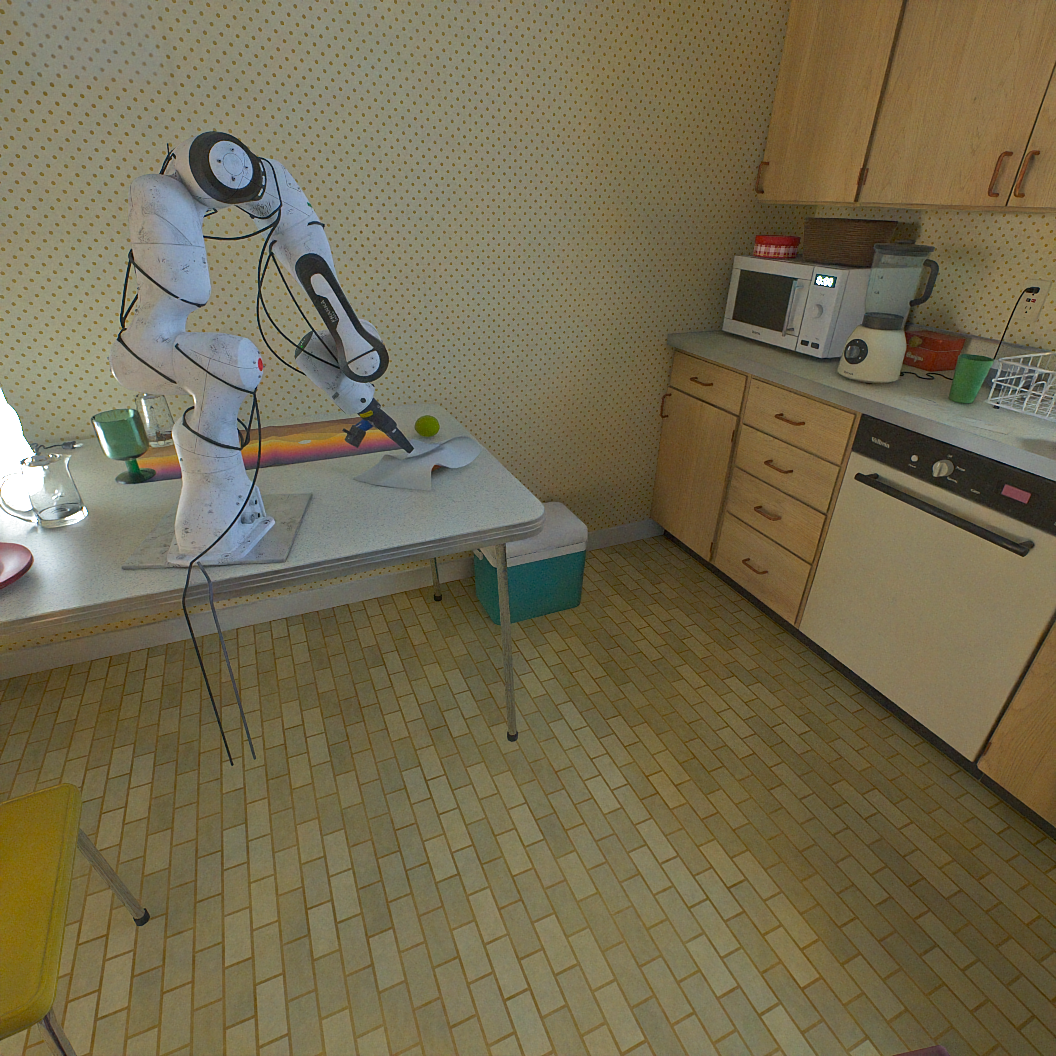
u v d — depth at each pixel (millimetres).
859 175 1854
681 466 2458
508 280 2010
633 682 1960
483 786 1602
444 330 1997
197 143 956
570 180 1947
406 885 1368
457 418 2155
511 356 2134
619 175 2005
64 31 1346
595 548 2689
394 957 1238
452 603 2314
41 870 925
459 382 2098
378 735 1744
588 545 2664
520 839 1473
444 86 1691
